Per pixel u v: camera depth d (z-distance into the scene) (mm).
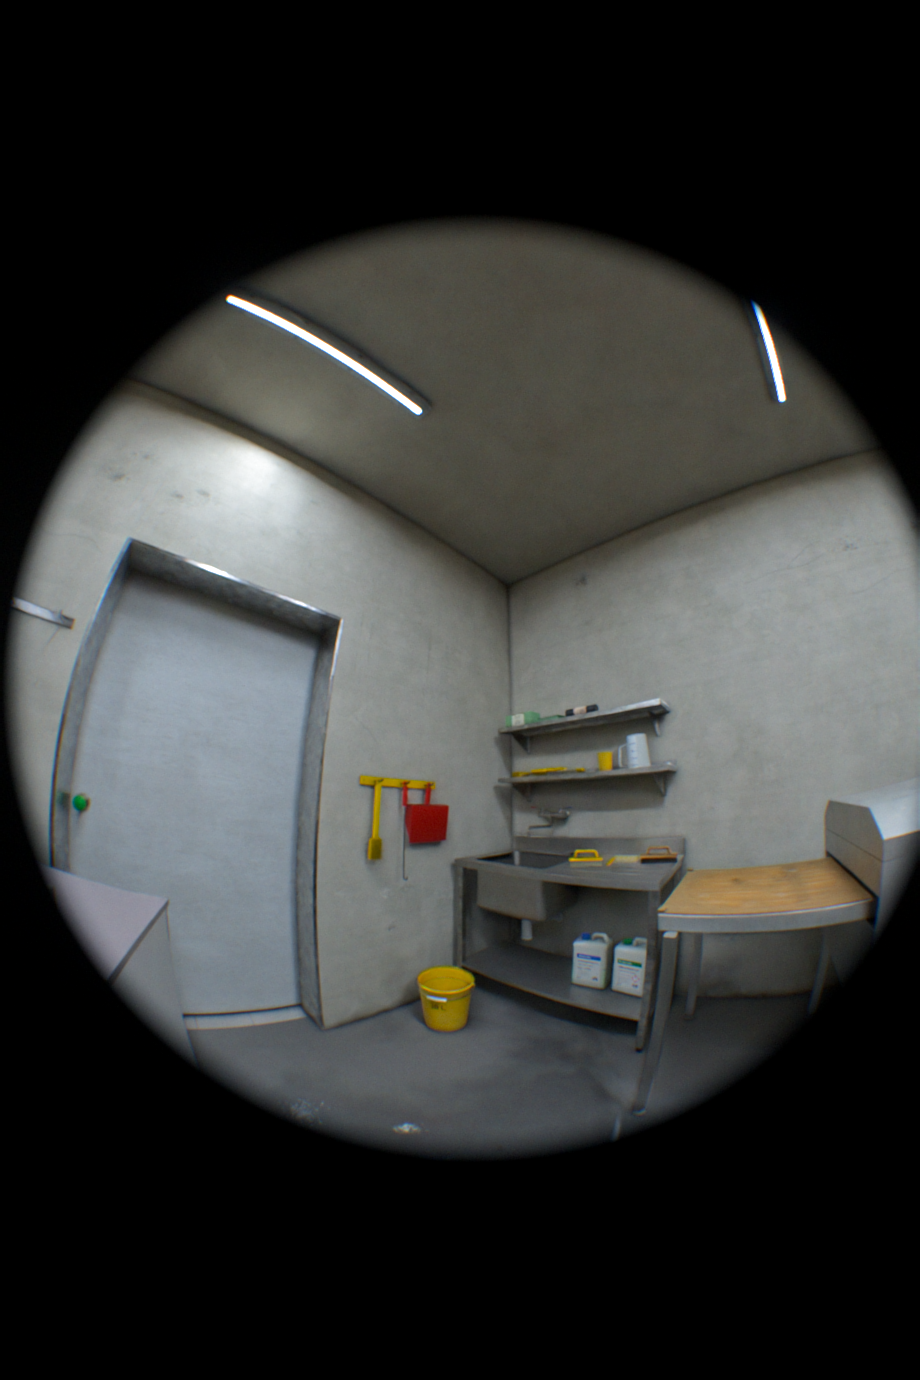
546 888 1589
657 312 835
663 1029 642
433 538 2477
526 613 2888
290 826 1545
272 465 1536
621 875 1346
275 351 1014
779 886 798
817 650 1317
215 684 1411
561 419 1527
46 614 636
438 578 2424
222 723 1405
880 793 659
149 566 1127
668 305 781
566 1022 1244
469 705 2387
